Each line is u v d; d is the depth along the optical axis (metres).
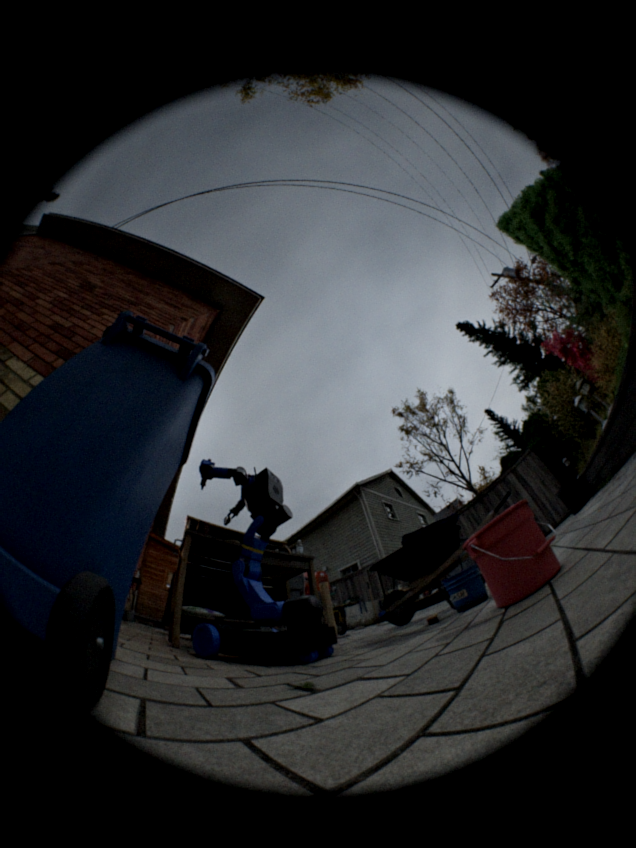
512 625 0.204
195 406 0.703
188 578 1.406
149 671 0.187
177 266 1.872
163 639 0.886
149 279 1.613
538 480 2.766
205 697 0.153
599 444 0.715
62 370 0.269
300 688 0.265
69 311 0.529
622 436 0.418
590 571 0.121
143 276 1.568
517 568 0.378
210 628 0.669
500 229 1.463
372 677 0.272
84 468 0.232
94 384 0.335
